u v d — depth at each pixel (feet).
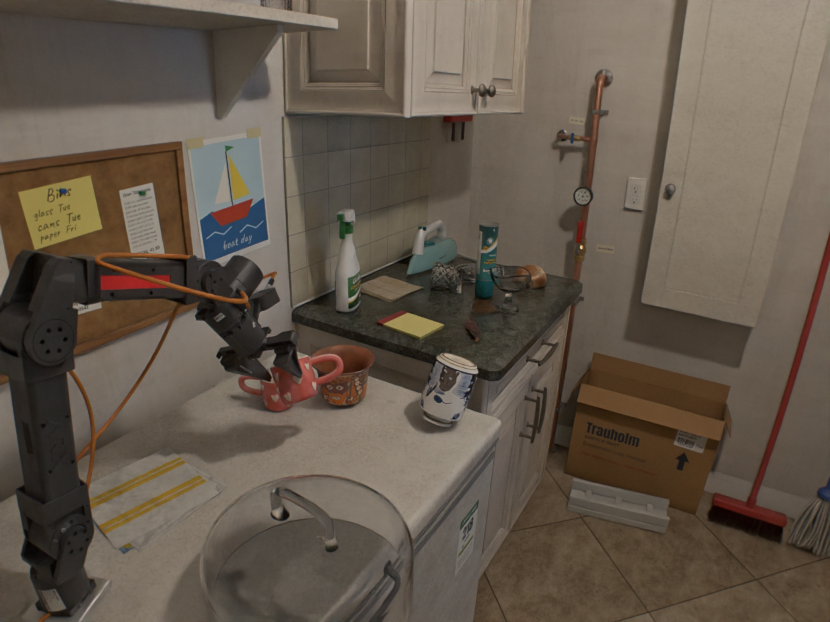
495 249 5.071
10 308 1.835
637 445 6.774
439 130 6.445
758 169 5.199
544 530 6.461
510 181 7.216
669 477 6.686
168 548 2.525
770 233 5.308
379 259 5.913
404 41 3.529
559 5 6.130
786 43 4.716
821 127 5.188
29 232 2.766
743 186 5.326
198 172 3.685
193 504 2.806
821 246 5.535
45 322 1.773
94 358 3.312
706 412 6.648
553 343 5.747
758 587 5.584
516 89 5.291
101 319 3.270
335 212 5.079
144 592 2.276
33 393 1.830
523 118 6.837
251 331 2.817
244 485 2.988
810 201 5.457
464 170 7.258
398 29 3.541
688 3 5.002
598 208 6.727
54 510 1.969
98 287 1.990
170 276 2.326
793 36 4.670
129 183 3.226
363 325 4.589
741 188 5.342
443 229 6.235
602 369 7.200
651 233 6.484
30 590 2.234
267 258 4.491
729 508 6.352
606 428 6.923
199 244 3.852
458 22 4.040
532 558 6.047
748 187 5.304
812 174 5.367
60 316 1.823
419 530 2.851
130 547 2.505
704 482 6.463
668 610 5.347
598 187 6.640
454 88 4.237
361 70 3.795
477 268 5.173
